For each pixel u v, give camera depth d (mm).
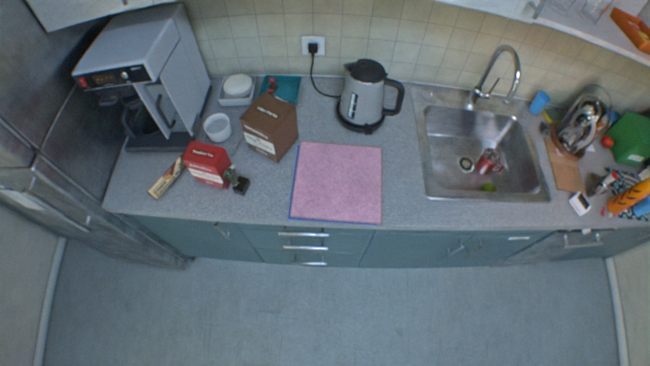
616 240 1251
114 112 955
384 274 1729
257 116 880
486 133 1236
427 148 1030
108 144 940
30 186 606
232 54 1080
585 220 910
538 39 881
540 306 1603
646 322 1224
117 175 967
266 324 1586
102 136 900
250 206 924
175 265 1547
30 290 1342
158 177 965
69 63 673
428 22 914
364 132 1009
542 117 1138
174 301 1616
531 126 1108
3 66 440
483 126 1199
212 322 1575
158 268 1702
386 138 1047
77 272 1642
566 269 1709
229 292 1661
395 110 995
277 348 1526
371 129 1043
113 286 1624
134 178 962
